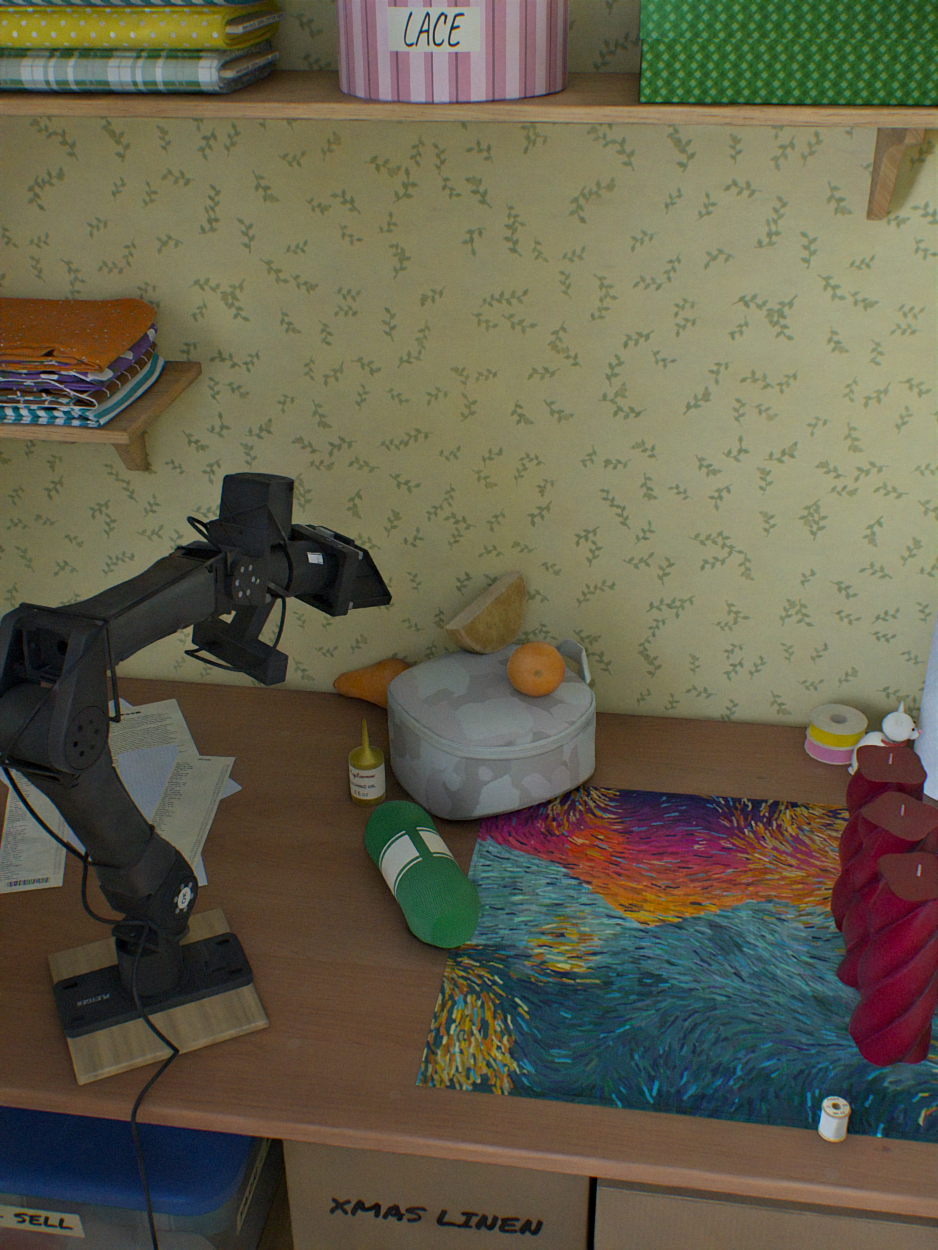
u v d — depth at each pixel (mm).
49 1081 1287
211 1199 1703
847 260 1535
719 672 1810
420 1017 1354
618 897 1508
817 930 1457
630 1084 1275
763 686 1809
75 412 1524
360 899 1512
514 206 1563
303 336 1677
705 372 1621
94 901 1514
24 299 1682
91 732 1135
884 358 1581
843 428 1627
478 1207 1832
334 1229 1894
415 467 1737
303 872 1554
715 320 1590
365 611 1849
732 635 1781
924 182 1484
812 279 1551
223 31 1311
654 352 1619
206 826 1630
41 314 1627
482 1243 1866
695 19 1232
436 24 1255
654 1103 1255
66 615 1144
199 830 1623
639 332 1610
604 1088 1271
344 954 1435
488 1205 1827
